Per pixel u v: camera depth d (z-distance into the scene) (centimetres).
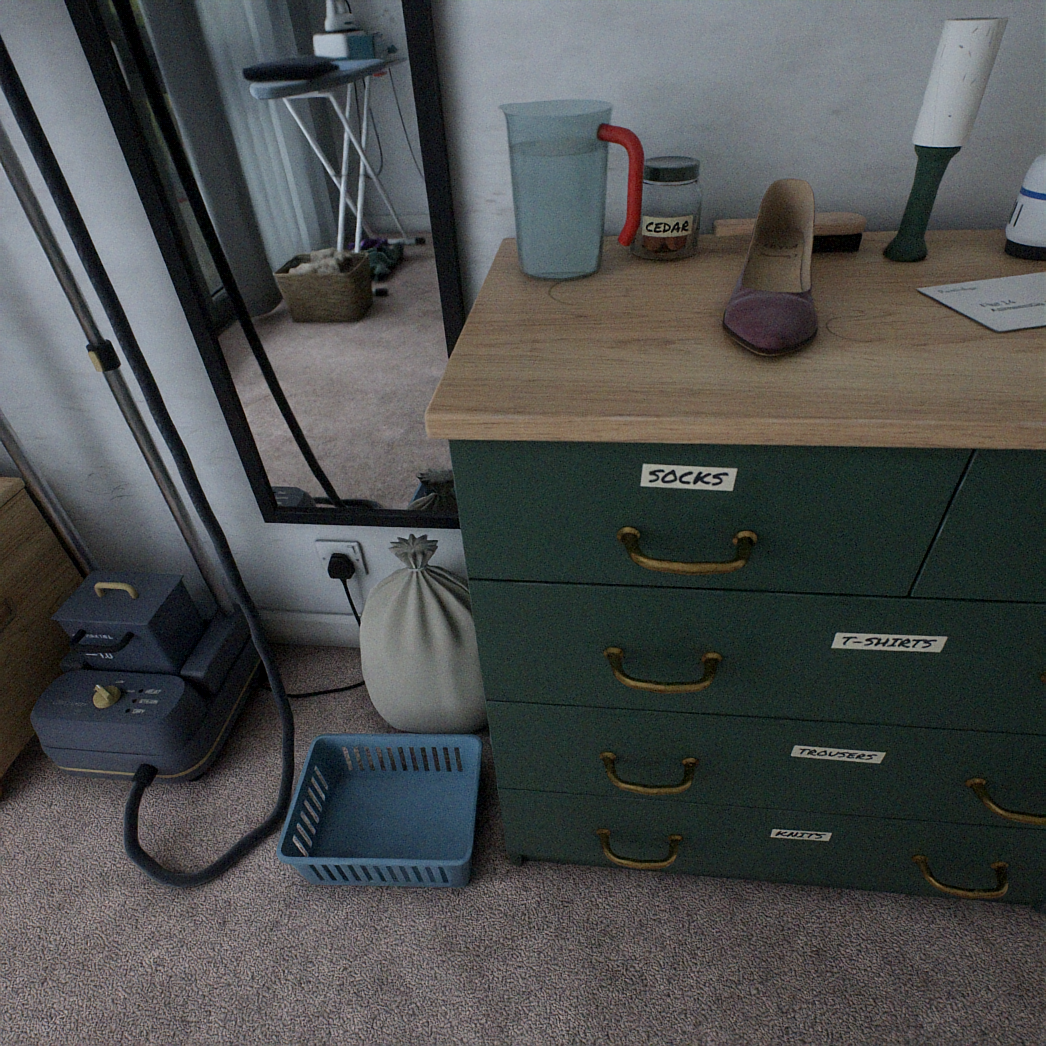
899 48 71.7
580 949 98.4
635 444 52.6
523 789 88.9
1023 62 71.3
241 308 97.7
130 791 111.7
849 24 70.9
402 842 111.9
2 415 105.3
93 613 114.0
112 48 78.3
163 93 80.8
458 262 90.8
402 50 75.4
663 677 70.6
